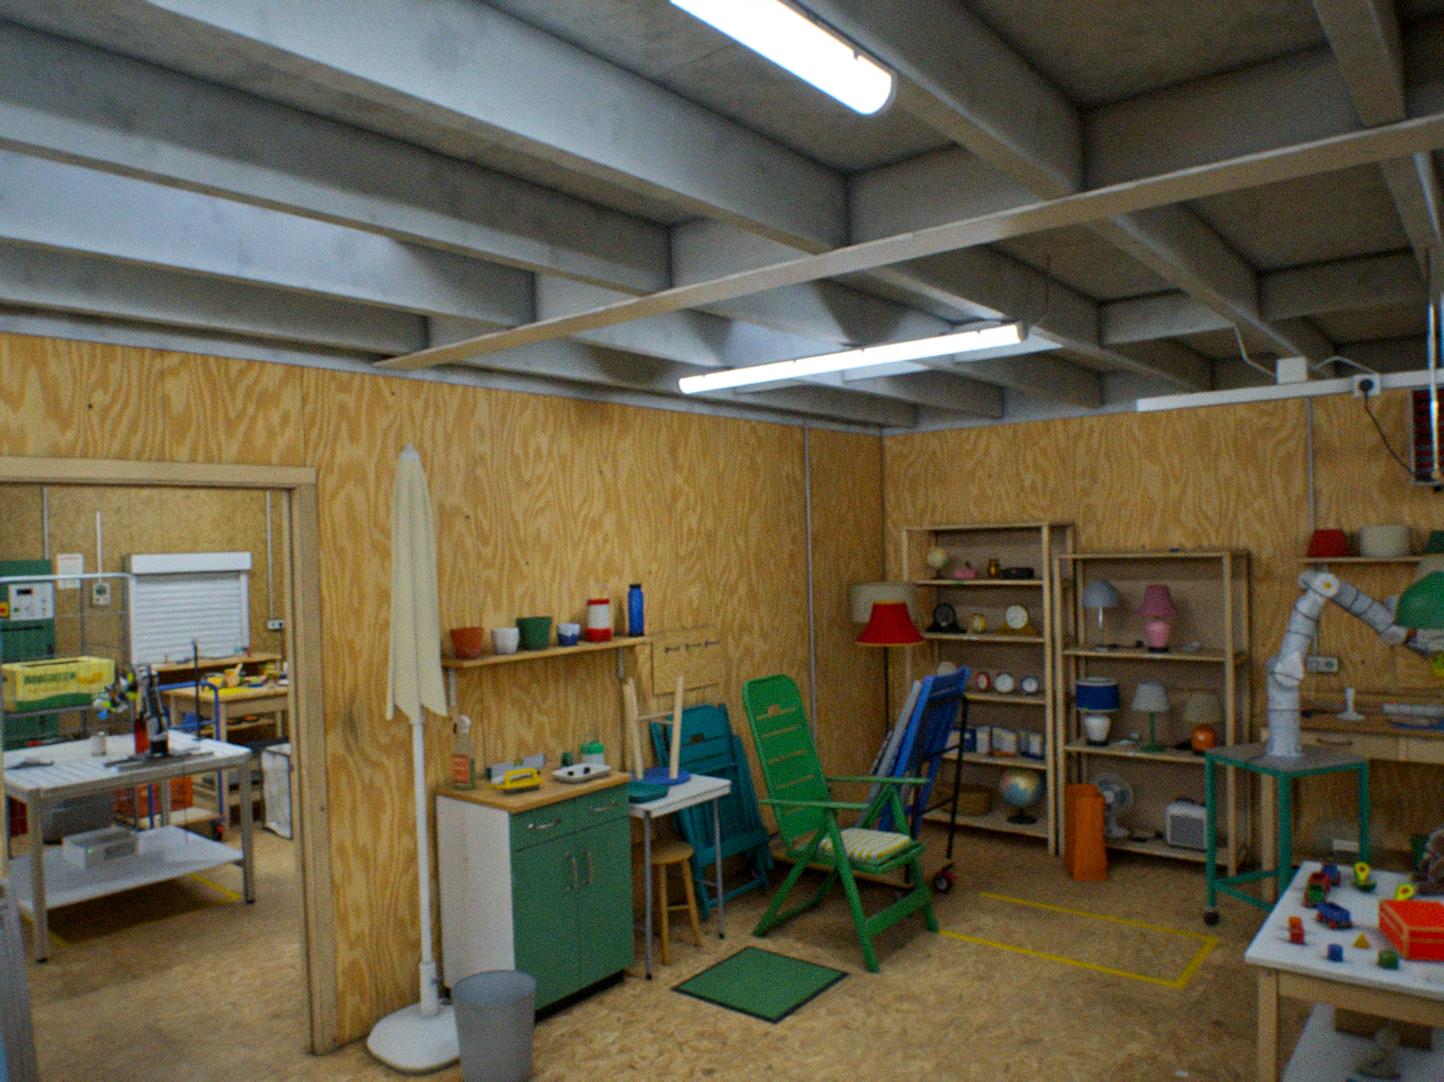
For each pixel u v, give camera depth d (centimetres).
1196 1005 368.2
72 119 167.7
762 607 557.6
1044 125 194.4
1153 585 529.6
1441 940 267.9
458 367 403.4
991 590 612.2
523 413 429.7
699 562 517.1
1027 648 598.3
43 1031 367.7
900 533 653.5
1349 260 335.1
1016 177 196.3
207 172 185.8
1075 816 512.1
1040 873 523.7
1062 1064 331.2
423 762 387.7
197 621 867.2
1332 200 272.3
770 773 454.3
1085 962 411.3
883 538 660.9
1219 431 530.0
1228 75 193.7
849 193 249.6
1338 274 332.9
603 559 464.6
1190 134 198.7
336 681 360.2
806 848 434.3
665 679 493.6
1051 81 197.9
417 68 153.2
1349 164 186.9
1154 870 520.4
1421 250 252.1
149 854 517.1
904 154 235.7
